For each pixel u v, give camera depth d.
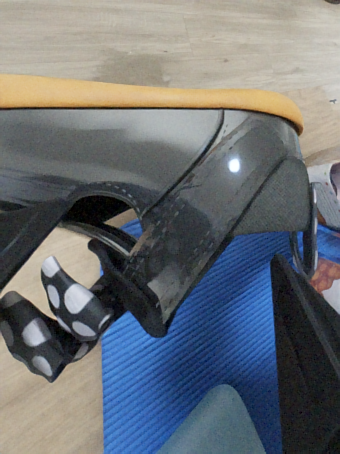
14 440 0.106
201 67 1.085
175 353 0.140
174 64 1.024
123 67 0.911
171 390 0.133
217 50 1.171
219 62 1.146
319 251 0.212
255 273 0.179
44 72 0.780
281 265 0.083
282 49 1.414
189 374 0.140
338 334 0.065
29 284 0.127
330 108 0.306
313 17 1.731
